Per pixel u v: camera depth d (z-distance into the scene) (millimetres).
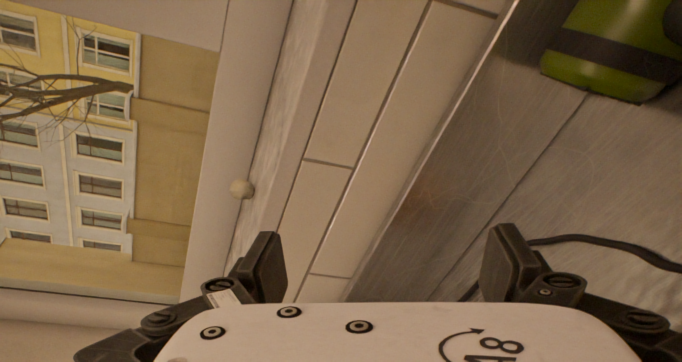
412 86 364
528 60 341
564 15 319
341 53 340
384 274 511
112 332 822
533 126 384
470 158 403
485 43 337
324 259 505
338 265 514
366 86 361
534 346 89
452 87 367
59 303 770
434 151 395
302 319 106
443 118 380
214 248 697
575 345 89
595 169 349
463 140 389
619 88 281
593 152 354
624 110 333
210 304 131
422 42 339
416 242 477
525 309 103
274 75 507
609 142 341
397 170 423
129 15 452
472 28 334
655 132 308
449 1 321
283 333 100
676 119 295
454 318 100
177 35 469
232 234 679
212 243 689
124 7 446
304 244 485
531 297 118
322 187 431
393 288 531
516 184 429
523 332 93
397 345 91
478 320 99
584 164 360
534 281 125
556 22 322
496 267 149
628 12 257
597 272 334
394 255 489
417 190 425
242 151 575
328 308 111
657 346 107
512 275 133
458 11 325
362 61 346
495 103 365
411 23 328
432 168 408
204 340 103
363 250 499
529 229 407
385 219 461
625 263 314
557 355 86
